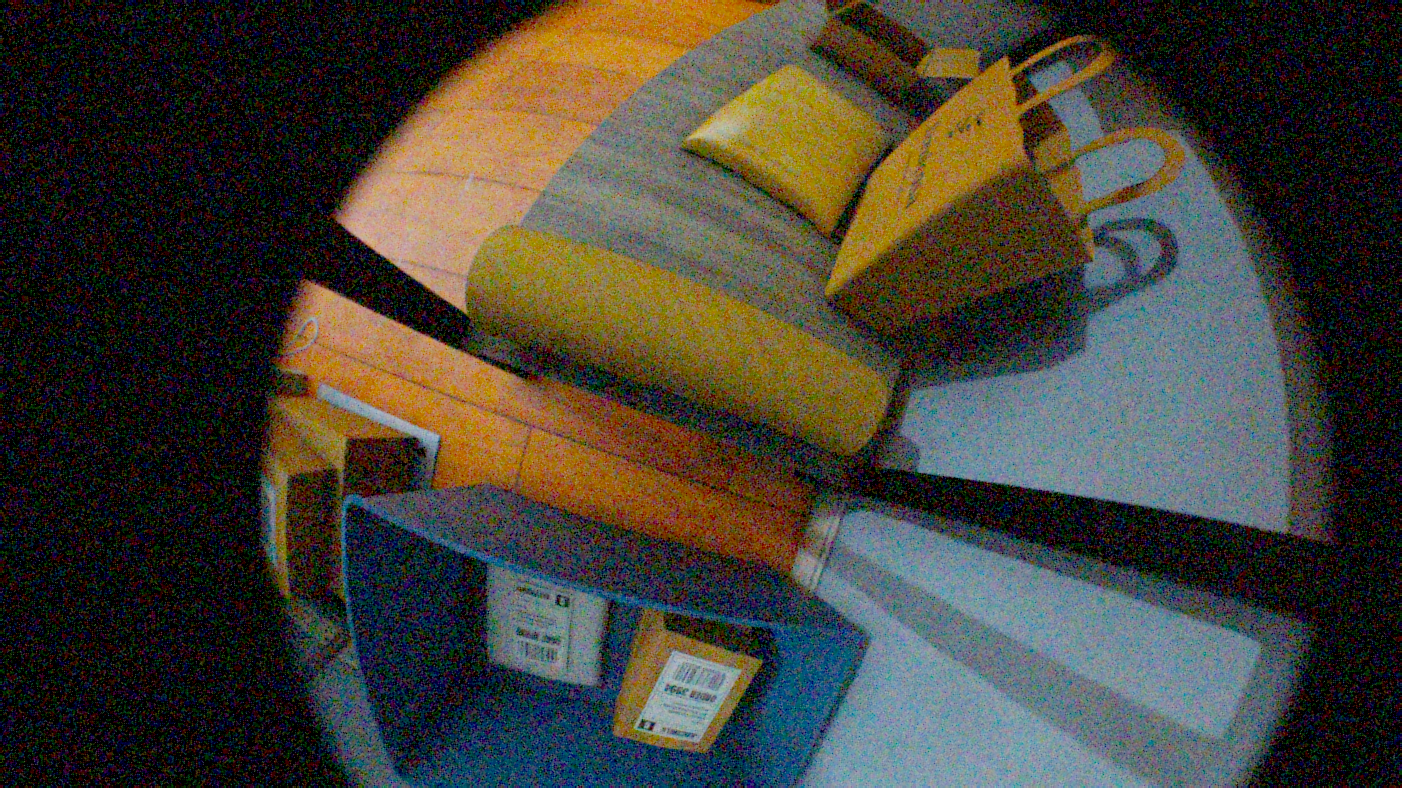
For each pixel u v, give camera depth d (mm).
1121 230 178
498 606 348
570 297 170
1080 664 167
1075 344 233
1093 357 215
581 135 301
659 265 268
